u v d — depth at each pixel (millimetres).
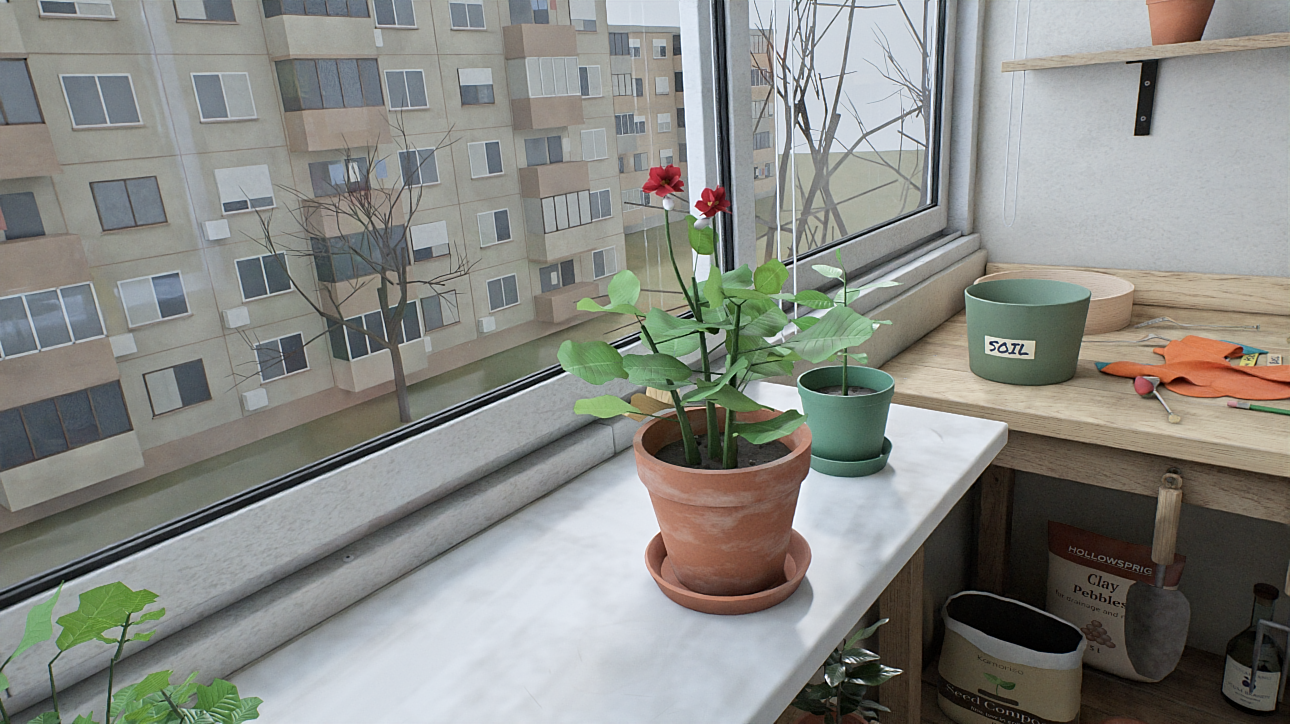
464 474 727
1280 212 1428
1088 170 1584
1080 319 1191
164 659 533
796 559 634
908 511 707
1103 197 1581
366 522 653
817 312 1226
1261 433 1011
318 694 539
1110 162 1558
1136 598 1126
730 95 978
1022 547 1872
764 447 622
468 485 744
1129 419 1077
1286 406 1082
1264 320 1430
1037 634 1492
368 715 516
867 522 695
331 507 626
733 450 588
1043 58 1426
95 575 508
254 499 585
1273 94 1391
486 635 584
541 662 551
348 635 598
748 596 572
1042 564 1855
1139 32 1478
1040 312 1171
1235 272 1488
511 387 767
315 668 565
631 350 888
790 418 533
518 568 666
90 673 523
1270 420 1045
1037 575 1869
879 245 1473
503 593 633
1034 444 1177
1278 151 1407
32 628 296
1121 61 1361
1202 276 1501
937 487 745
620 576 643
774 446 622
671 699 508
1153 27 1373
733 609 579
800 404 965
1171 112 1481
